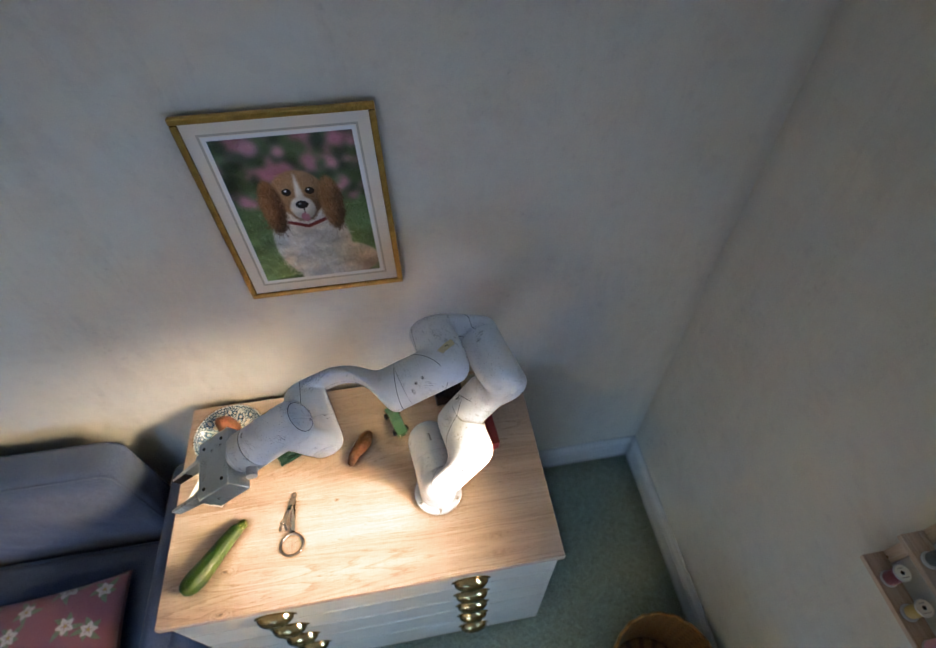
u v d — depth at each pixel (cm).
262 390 161.6
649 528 222.8
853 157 101.7
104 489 149.6
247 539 136.2
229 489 89.5
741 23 99.7
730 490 161.4
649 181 125.1
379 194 112.7
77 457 148.6
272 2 84.1
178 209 109.4
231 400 162.8
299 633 143.4
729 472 160.6
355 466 148.7
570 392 194.8
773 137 121.5
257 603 127.1
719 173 126.9
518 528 138.5
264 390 161.8
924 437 94.8
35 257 112.2
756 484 147.6
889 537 105.3
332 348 152.1
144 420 163.0
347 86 96.1
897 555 102.3
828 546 122.7
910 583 101.9
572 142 113.3
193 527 138.0
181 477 97.3
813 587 129.8
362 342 152.3
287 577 130.7
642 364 188.3
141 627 159.9
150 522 170.5
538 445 224.4
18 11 79.3
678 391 186.6
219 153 99.6
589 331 167.4
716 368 160.0
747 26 100.4
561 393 194.2
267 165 103.1
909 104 89.3
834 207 107.8
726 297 149.9
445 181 115.3
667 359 188.7
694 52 102.5
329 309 139.6
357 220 116.9
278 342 146.1
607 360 182.3
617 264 145.5
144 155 99.4
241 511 140.6
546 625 200.2
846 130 102.5
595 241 137.3
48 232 108.3
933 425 92.8
